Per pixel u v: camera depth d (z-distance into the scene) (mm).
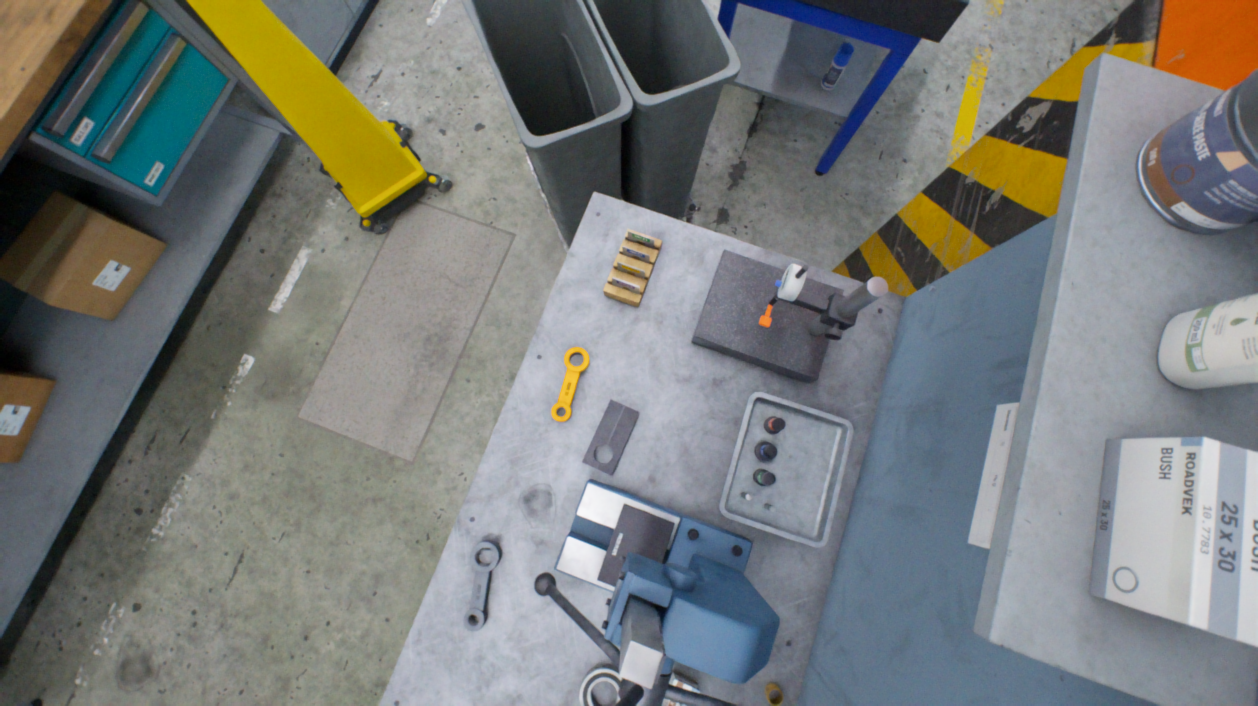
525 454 934
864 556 807
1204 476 268
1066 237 364
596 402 954
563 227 1527
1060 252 365
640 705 521
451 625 872
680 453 935
